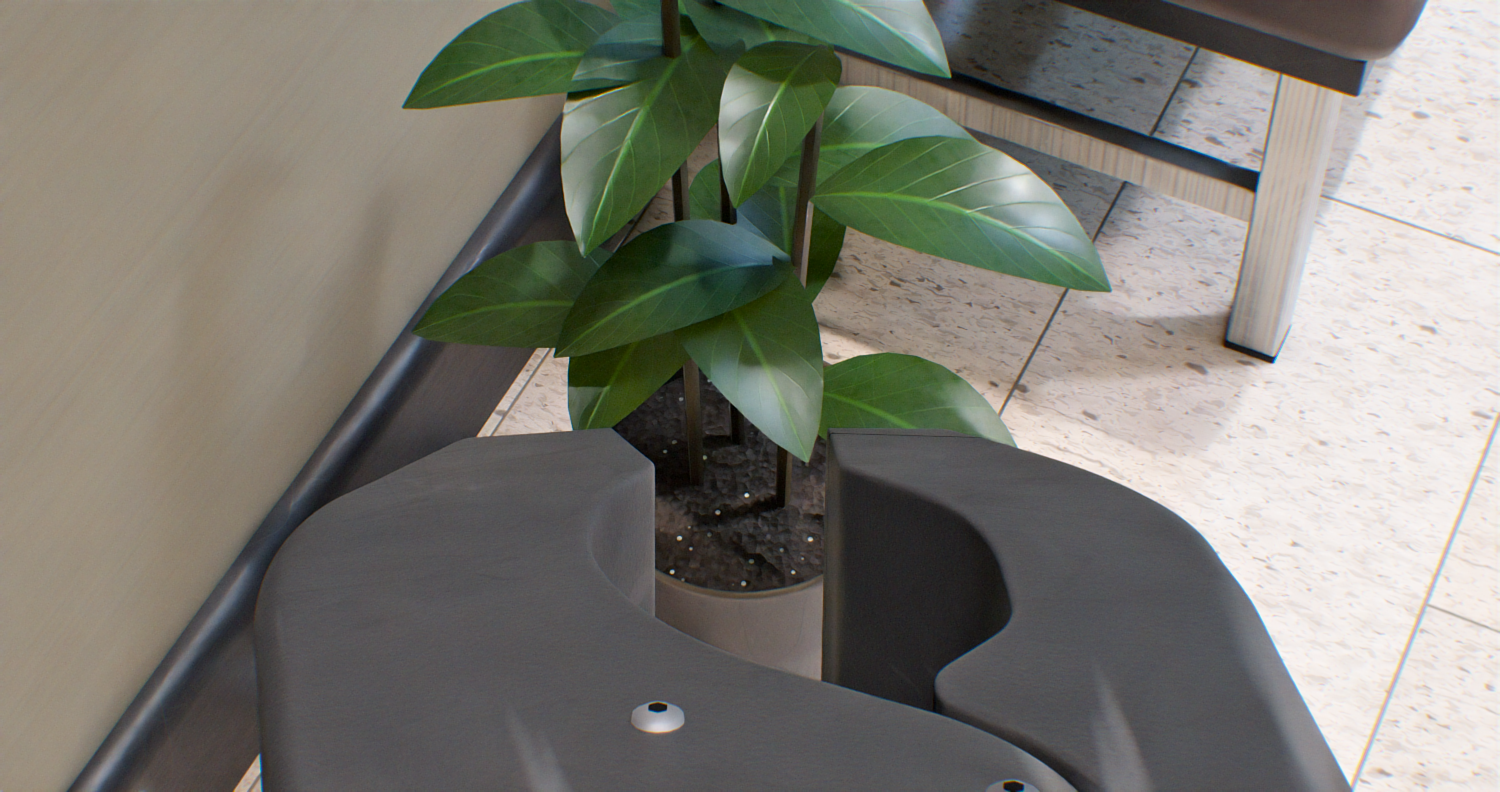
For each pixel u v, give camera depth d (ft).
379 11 4.801
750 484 5.061
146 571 4.729
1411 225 6.109
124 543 4.618
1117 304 5.984
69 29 3.912
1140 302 5.986
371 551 0.623
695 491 5.058
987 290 6.020
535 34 4.148
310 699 0.541
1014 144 6.298
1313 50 4.880
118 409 4.436
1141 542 0.629
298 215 4.788
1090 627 0.578
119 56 4.062
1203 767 0.515
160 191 4.314
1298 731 0.531
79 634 4.583
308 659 0.560
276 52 4.506
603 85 4.069
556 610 0.585
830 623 0.776
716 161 5.027
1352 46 4.753
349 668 0.556
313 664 0.557
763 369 4.308
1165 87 6.400
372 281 5.171
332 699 0.542
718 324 4.342
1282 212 5.489
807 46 3.964
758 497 5.043
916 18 3.887
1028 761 0.517
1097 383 5.847
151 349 4.467
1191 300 5.985
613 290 4.357
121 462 4.508
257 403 4.899
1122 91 6.396
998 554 0.621
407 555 0.619
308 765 0.514
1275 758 0.519
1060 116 5.677
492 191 5.555
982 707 0.540
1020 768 0.515
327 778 0.509
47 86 3.912
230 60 4.374
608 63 4.105
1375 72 6.409
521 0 5.353
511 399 5.868
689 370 4.777
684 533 5.006
